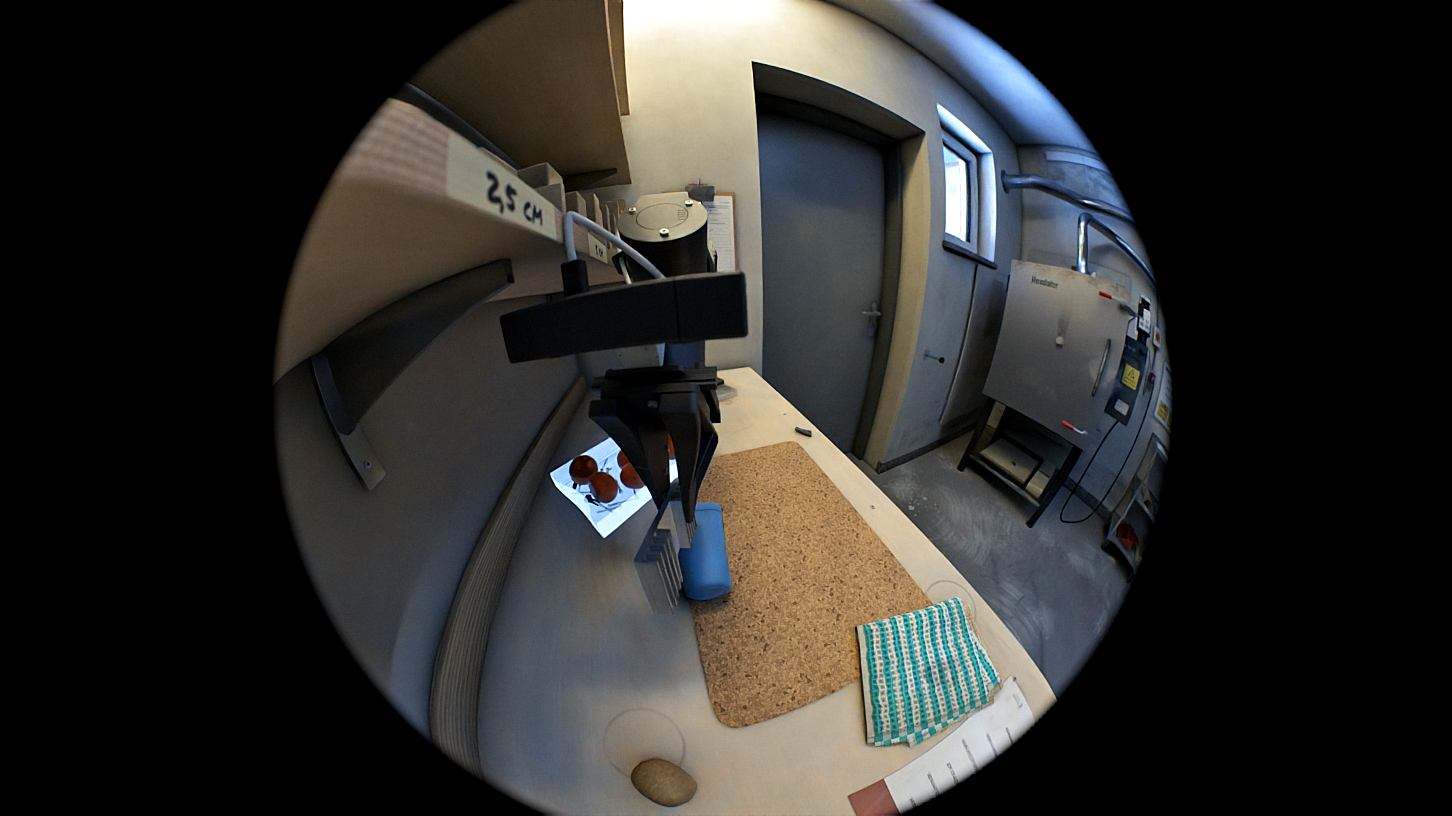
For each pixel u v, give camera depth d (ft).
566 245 0.311
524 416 1.343
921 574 0.727
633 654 0.580
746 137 1.915
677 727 0.379
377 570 0.230
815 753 0.278
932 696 0.305
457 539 0.608
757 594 0.774
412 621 0.262
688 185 1.955
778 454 1.515
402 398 0.482
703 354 0.641
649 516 1.139
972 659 0.344
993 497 3.743
